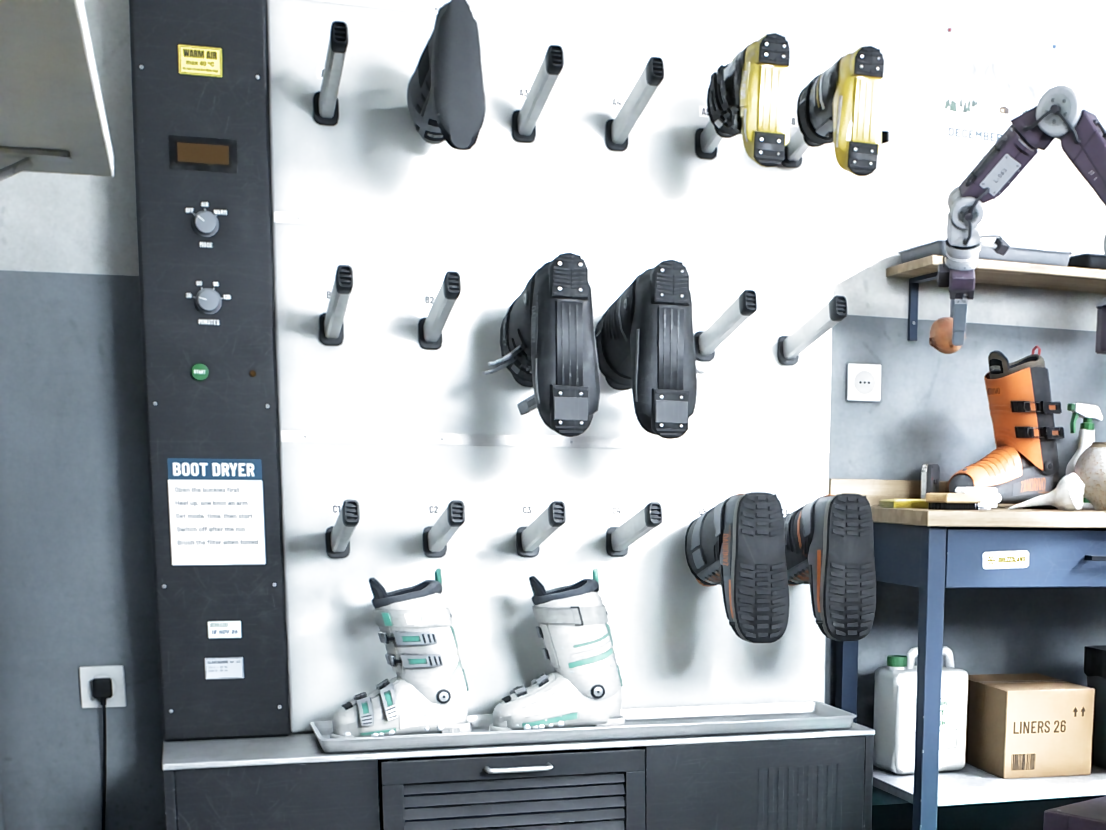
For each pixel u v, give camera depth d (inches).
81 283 114.71
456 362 120.82
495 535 124.48
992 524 124.29
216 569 115.74
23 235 112.62
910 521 124.84
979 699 141.40
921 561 125.18
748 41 124.81
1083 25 142.13
